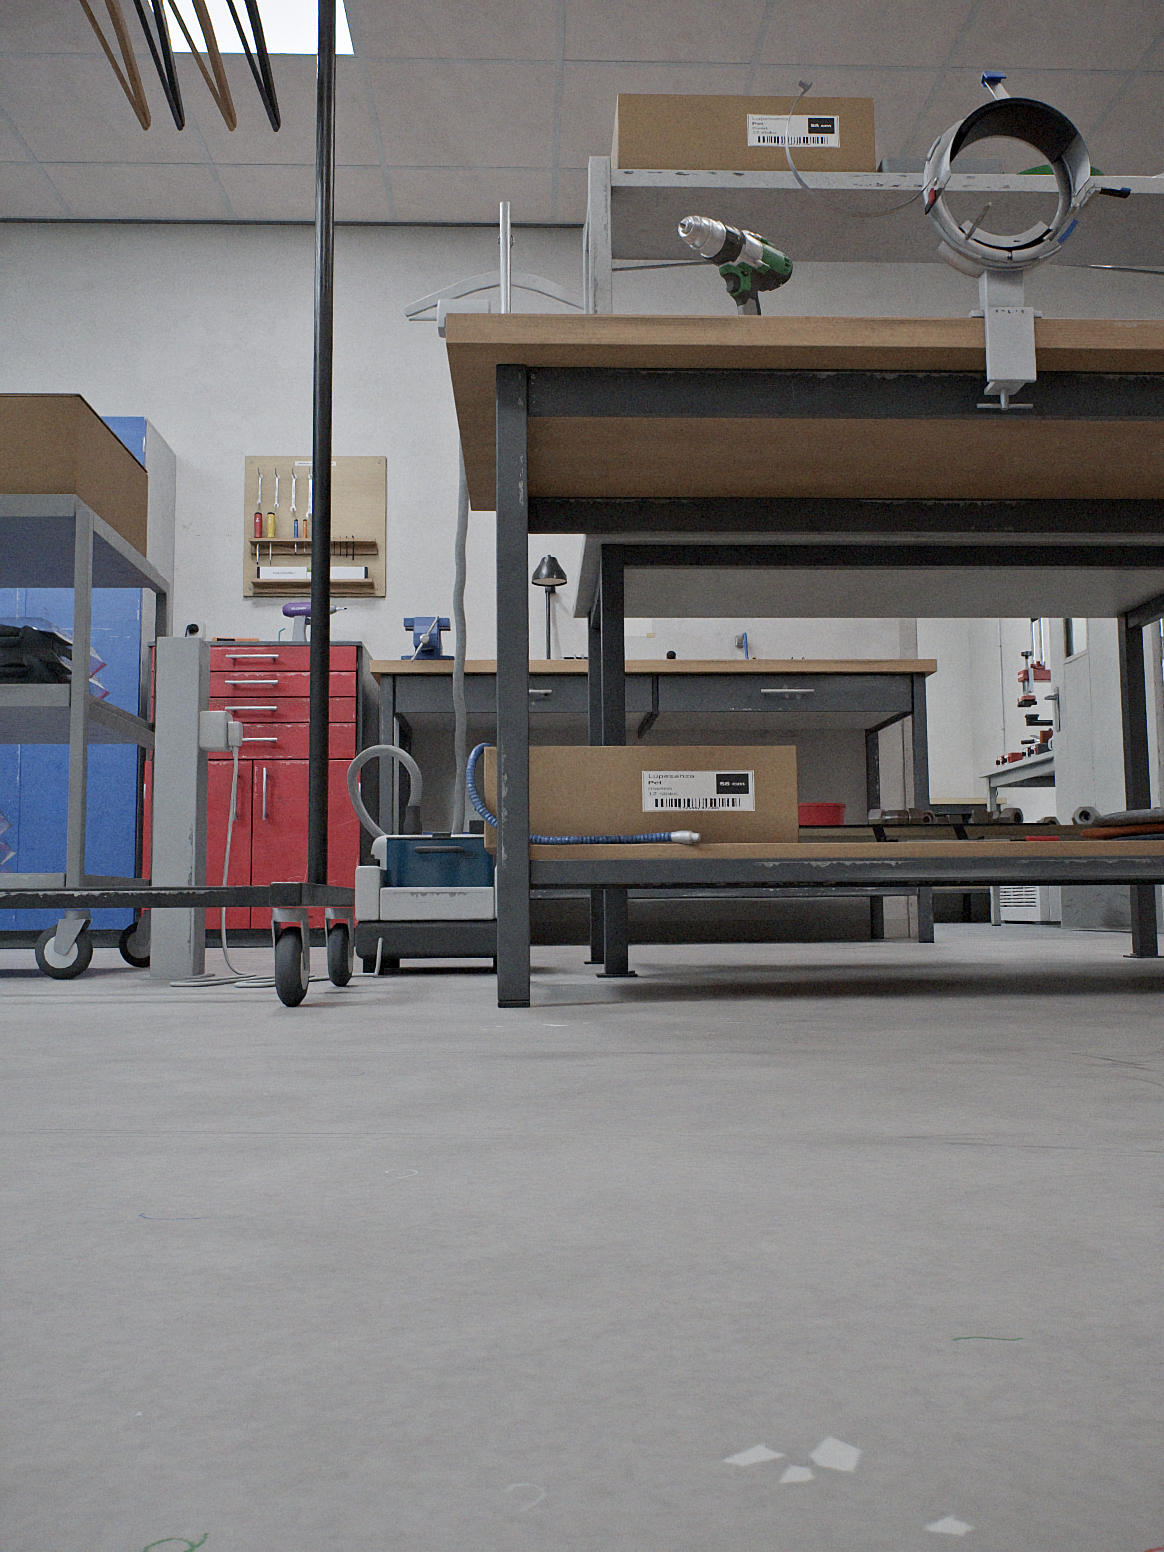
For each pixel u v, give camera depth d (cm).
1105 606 293.5
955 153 166.7
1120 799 545.1
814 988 195.5
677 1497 27.4
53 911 438.4
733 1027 133.7
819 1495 27.4
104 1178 60.6
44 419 250.0
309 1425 31.4
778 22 392.3
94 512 254.9
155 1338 37.8
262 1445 30.2
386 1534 25.8
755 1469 28.7
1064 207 168.6
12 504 243.8
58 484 249.0
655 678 427.8
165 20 206.8
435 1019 146.5
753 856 169.8
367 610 494.2
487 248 509.0
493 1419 31.6
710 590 275.7
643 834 171.2
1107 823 198.8
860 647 500.1
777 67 413.2
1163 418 174.7
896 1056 106.8
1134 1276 43.3
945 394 173.0
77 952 238.1
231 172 469.8
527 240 509.9
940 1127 72.6
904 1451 29.6
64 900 186.4
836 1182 58.4
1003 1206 53.5
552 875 165.2
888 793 495.3
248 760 437.5
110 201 488.1
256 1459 29.4
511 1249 47.4
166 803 241.8
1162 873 168.2
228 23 390.8
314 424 194.7
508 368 170.2
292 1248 47.8
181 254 504.1
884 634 500.9
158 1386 34.0
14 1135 72.5
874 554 241.9
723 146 216.7
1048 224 227.3
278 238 506.2
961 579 268.1
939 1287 42.2
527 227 510.3
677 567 241.7
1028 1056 106.0
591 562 252.5
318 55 200.1
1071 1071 96.2
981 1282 42.8
